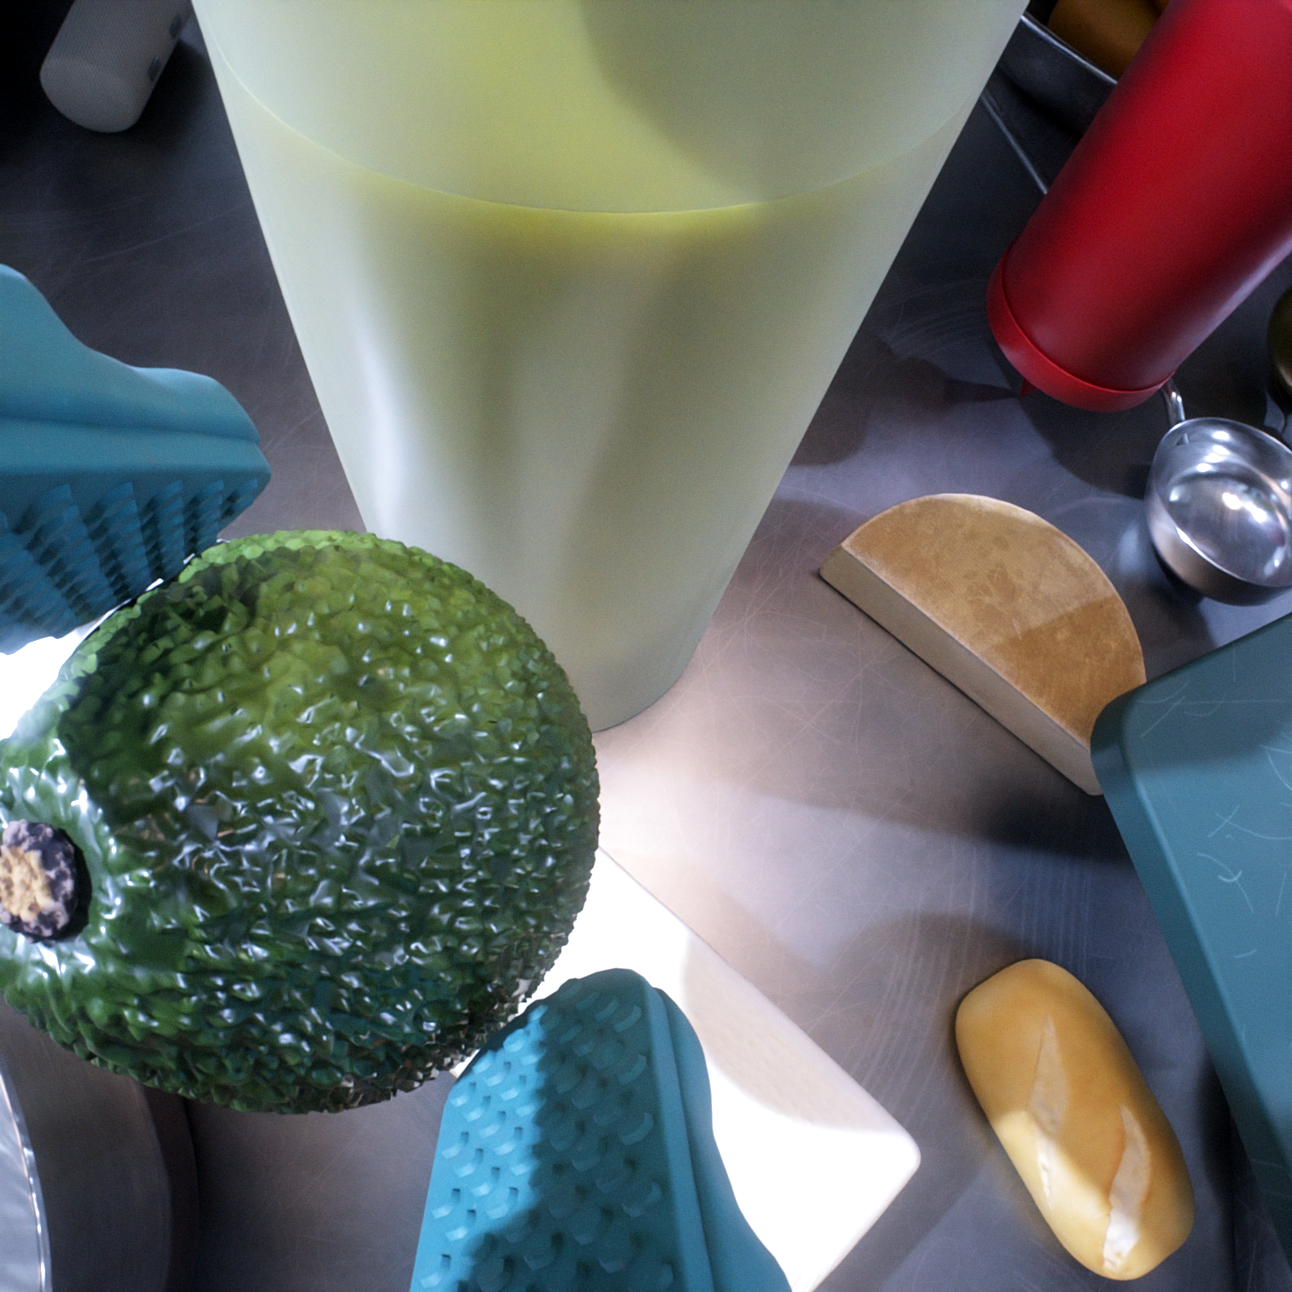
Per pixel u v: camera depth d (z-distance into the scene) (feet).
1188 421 1.367
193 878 0.218
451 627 0.332
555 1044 0.296
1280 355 1.392
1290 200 0.831
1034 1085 1.051
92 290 1.231
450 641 0.330
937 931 1.200
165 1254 0.802
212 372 1.231
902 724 1.268
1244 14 0.705
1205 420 1.376
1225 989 0.832
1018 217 1.557
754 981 1.145
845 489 1.347
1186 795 0.877
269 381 1.243
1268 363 1.578
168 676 0.247
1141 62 0.857
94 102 1.241
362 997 0.266
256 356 1.249
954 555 1.239
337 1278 0.955
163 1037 0.223
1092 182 0.975
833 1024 1.146
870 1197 0.847
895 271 1.472
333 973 0.253
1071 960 1.219
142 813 0.214
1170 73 0.811
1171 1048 1.208
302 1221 0.967
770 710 1.242
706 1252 0.193
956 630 1.208
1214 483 1.447
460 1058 0.354
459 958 0.300
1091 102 1.495
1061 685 1.218
